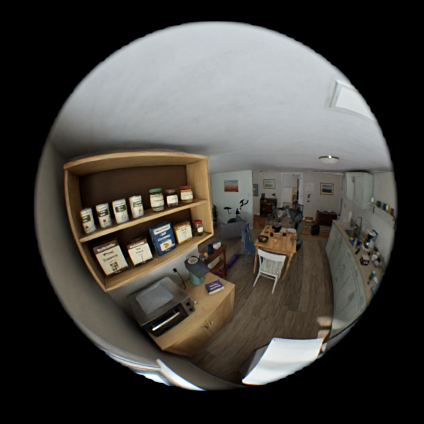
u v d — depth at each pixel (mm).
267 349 230
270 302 1227
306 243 2507
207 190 847
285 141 666
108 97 97
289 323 726
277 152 1045
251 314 1098
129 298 465
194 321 547
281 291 1372
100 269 331
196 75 150
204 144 796
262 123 444
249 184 3723
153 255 625
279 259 1201
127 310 465
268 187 4940
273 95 215
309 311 745
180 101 259
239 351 515
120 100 141
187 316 572
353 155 405
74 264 157
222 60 100
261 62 88
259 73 131
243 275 1972
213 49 63
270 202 5028
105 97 88
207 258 1529
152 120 332
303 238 2791
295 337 442
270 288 1512
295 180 6265
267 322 886
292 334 518
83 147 225
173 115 339
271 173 4703
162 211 596
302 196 3991
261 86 185
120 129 294
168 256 625
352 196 1045
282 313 949
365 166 433
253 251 2060
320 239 2446
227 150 1030
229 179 4167
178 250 693
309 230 3145
